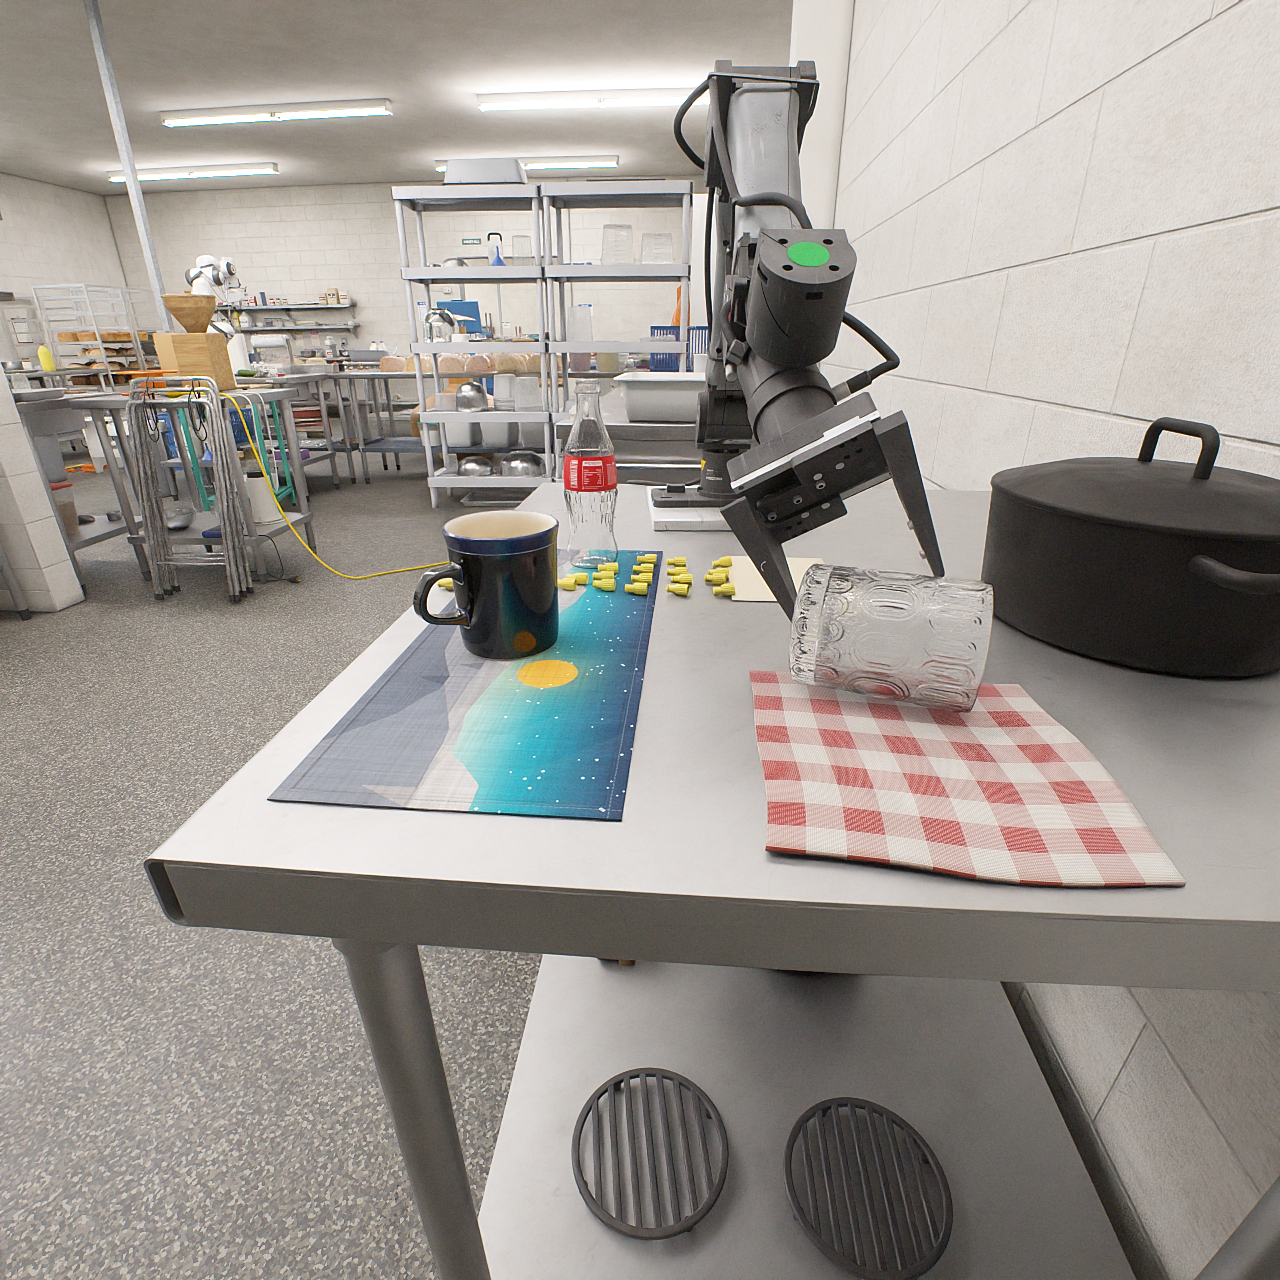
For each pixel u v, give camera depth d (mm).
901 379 1690
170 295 2908
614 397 2526
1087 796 321
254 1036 1124
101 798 1716
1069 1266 642
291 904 292
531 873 281
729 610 556
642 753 363
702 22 4726
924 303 1530
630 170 8971
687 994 932
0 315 8419
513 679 439
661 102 6123
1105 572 439
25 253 8697
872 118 2024
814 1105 776
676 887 274
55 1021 1139
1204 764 352
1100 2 851
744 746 370
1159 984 273
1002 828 303
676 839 301
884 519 841
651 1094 805
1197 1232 629
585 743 369
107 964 1251
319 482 5616
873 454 410
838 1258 639
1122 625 444
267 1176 929
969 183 1282
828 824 304
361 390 10814
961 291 1315
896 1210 691
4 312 8468
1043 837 296
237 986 1214
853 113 2281
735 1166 732
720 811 319
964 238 1304
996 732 378
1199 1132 637
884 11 1903
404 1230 873
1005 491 500
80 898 1401
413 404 10848
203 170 8401
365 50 5142
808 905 268
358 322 10371
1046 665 462
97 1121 989
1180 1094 666
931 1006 912
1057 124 961
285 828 306
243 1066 1076
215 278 4028
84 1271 819
